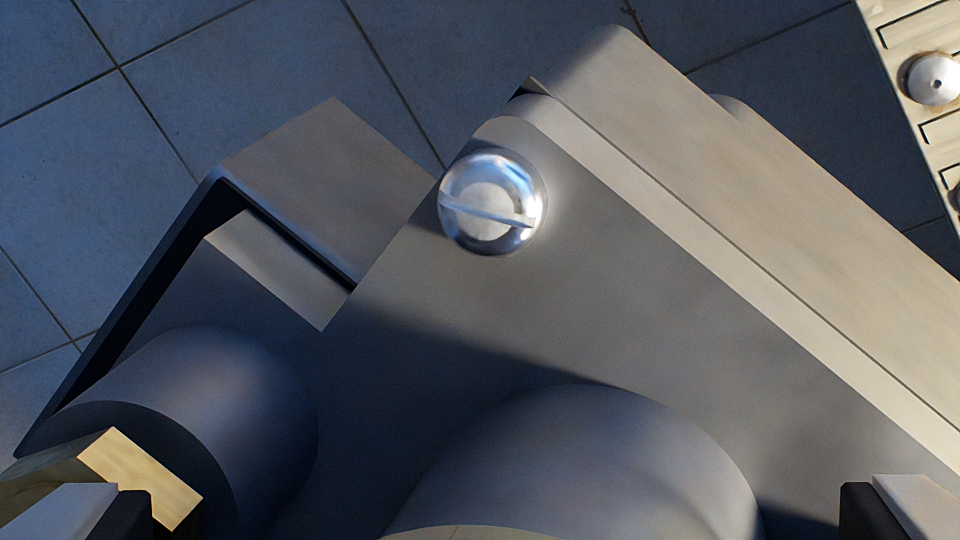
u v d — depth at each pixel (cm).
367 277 11.7
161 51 135.0
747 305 11.2
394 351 11.8
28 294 149.7
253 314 12.0
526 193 11.0
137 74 136.4
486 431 11.2
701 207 12.2
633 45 14.8
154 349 11.6
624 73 13.8
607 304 11.4
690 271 11.2
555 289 11.5
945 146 47.9
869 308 13.2
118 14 133.6
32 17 134.5
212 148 139.4
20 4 134.0
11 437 159.2
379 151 15.1
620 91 13.3
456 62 132.7
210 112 137.6
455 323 11.7
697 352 11.4
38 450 10.8
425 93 134.5
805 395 11.4
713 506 10.8
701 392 11.5
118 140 140.0
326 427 12.2
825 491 11.6
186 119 138.2
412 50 132.6
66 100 138.4
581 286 11.4
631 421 11.1
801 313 11.8
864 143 132.8
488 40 131.4
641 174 11.9
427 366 11.8
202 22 133.2
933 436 11.7
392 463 12.1
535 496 9.8
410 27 131.5
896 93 47.2
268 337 12.0
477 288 11.6
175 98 137.2
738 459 11.6
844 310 12.7
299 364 12.0
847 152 133.4
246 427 11.1
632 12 128.9
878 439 11.4
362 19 131.6
